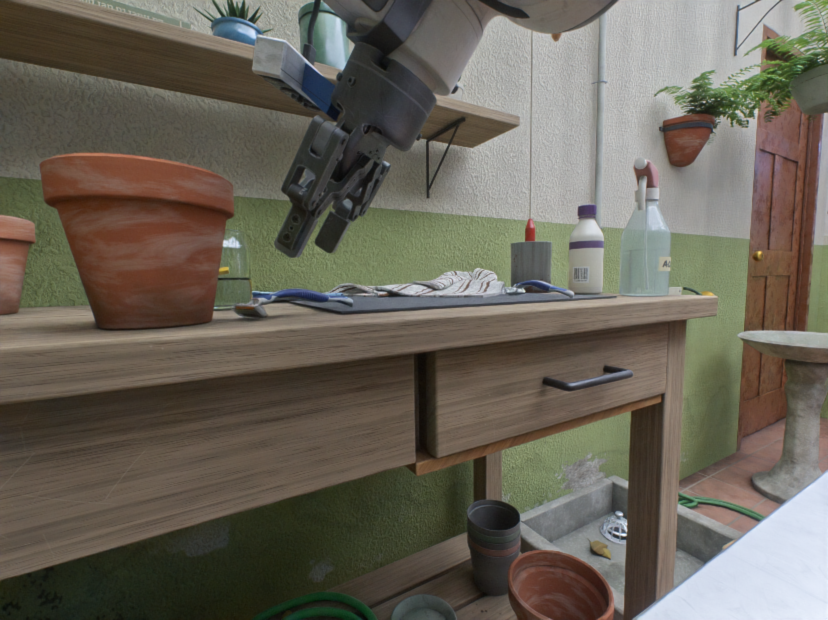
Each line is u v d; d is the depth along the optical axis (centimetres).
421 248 97.0
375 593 84.1
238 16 64.6
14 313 47.3
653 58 138.7
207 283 31.3
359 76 28.4
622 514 125.6
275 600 85.2
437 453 39.5
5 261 44.6
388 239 92.4
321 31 68.5
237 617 81.5
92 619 69.1
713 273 171.7
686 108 140.6
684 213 156.3
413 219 95.3
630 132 135.2
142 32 52.3
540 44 111.7
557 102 116.7
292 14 78.2
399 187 92.8
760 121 183.5
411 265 96.0
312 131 26.7
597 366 51.3
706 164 162.0
